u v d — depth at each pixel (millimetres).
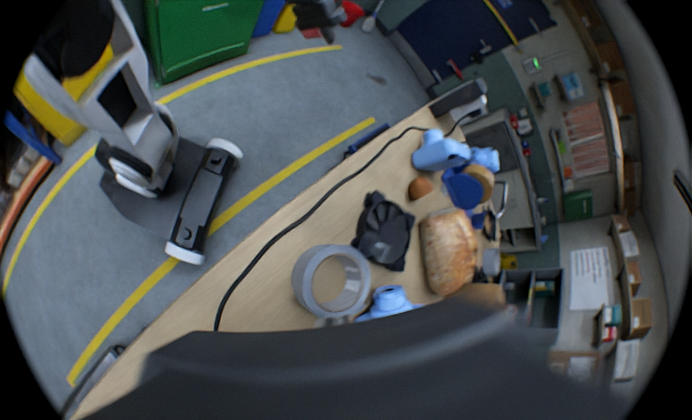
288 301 275
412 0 1582
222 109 1015
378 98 1782
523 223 1975
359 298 288
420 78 2320
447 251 386
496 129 1603
